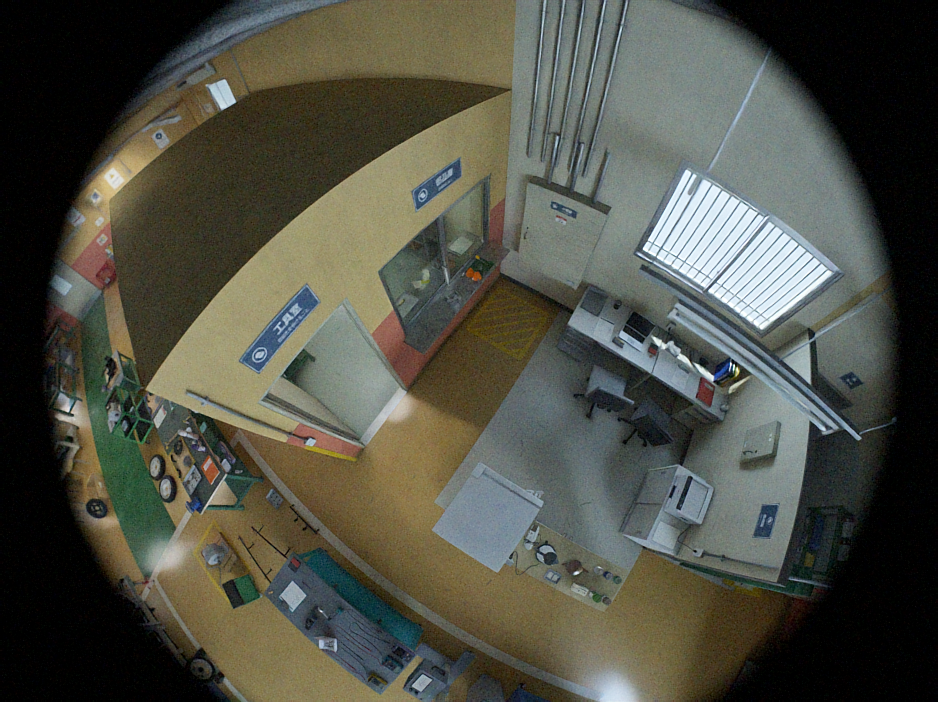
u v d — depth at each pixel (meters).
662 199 2.085
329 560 2.645
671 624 2.285
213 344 1.144
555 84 1.773
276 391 2.031
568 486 3.198
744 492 1.806
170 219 1.461
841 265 1.212
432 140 1.708
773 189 1.321
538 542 2.230
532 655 2.307
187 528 2.808
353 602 2.438
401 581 2.755
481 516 1.841
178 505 2.944
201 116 5.168
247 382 1.453
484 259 3.396
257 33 2.018
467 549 1.743
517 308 4.258
